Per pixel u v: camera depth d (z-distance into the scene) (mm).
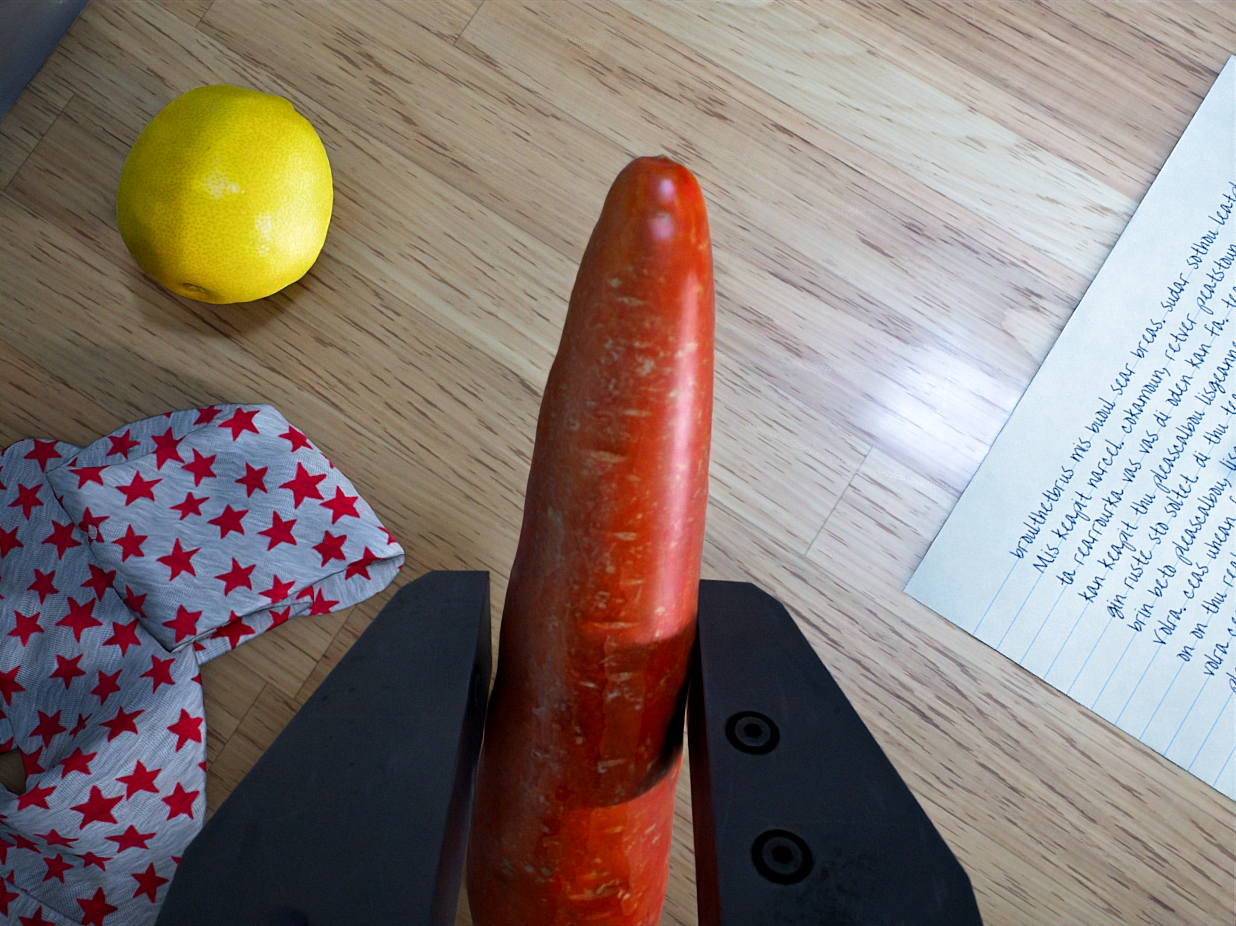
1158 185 336
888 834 143
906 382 332
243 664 329
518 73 352
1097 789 313
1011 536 323
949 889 136
